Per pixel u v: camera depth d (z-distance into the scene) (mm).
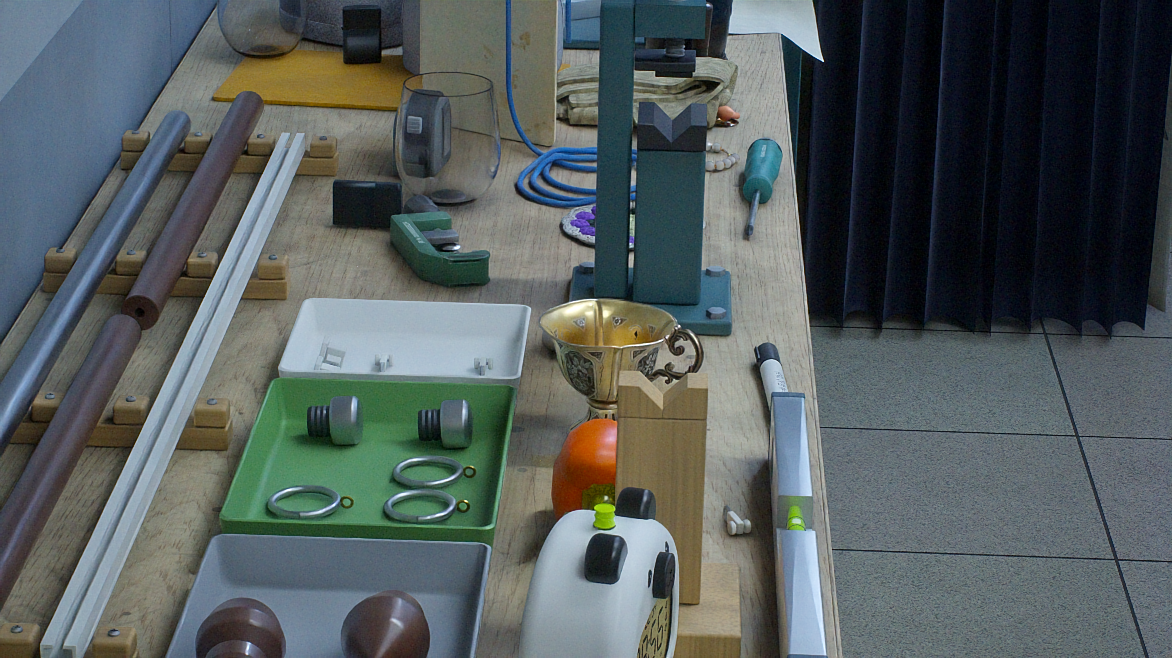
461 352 2150
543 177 2565
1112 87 4664
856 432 4392
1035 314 4816
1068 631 3775
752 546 1847
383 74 2853
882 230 4741
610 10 2157
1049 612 3827
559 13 2851
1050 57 4663
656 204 2199
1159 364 4688
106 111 2632
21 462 1949
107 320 2092
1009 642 3742
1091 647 3734
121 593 1765
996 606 3840
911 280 4801
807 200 4704
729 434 2020
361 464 1950
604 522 1584
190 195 2355
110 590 1727
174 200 2482
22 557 1733
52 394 1978
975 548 4010
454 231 2351
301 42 2975
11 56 2249
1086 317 4806
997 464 4288
